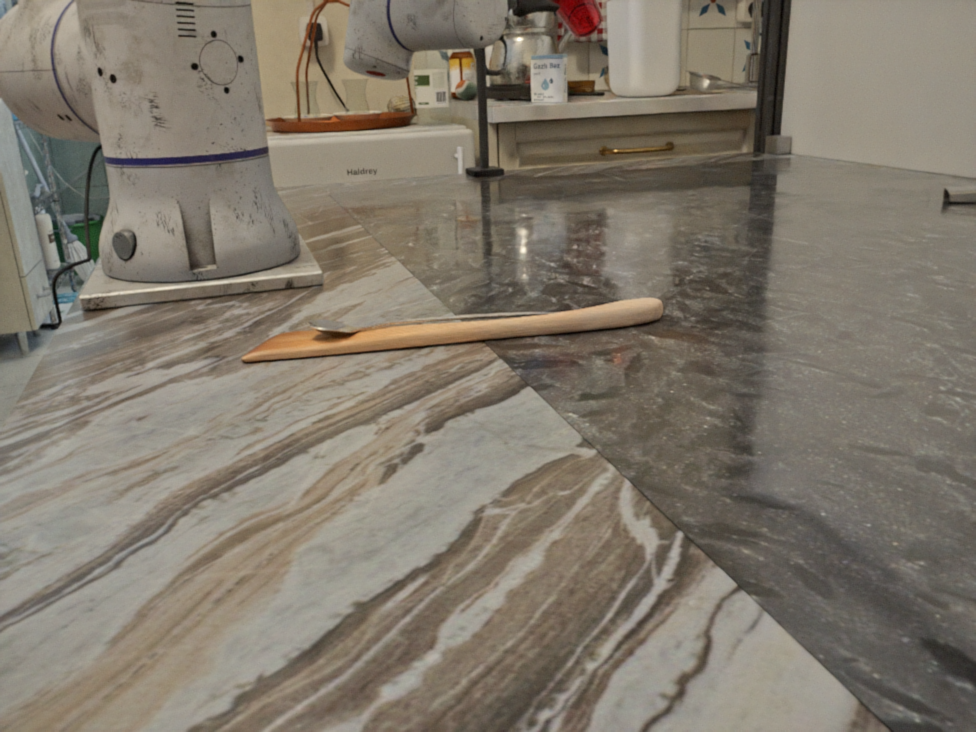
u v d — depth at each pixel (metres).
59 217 3.871
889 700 0.270
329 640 0.309
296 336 0.635
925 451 0.435
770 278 0.781
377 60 1.177
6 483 0.439
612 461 0.437
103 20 0.735
